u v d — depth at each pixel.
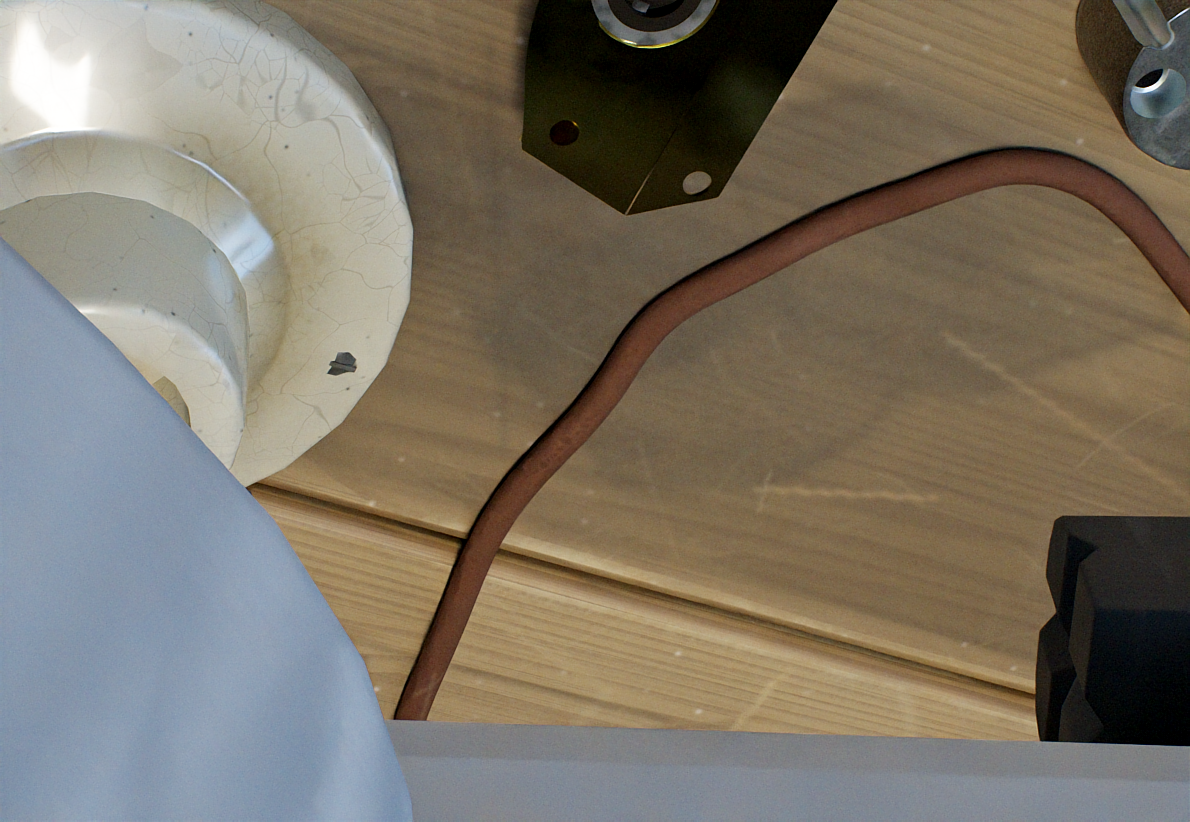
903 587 0.469
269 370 0.397
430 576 0.451
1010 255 0.424
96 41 0.361
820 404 0.438
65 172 0.364
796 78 0.396
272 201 0.378
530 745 0.132
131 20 0.360
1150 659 0.168
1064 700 0.180
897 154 0.408
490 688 0.470
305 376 0.401
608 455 0.439
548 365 0.424
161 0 0.361
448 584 0.453
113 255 0.356
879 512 0.456
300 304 0.390
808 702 0.485
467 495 0.440
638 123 0.376
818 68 0.396
